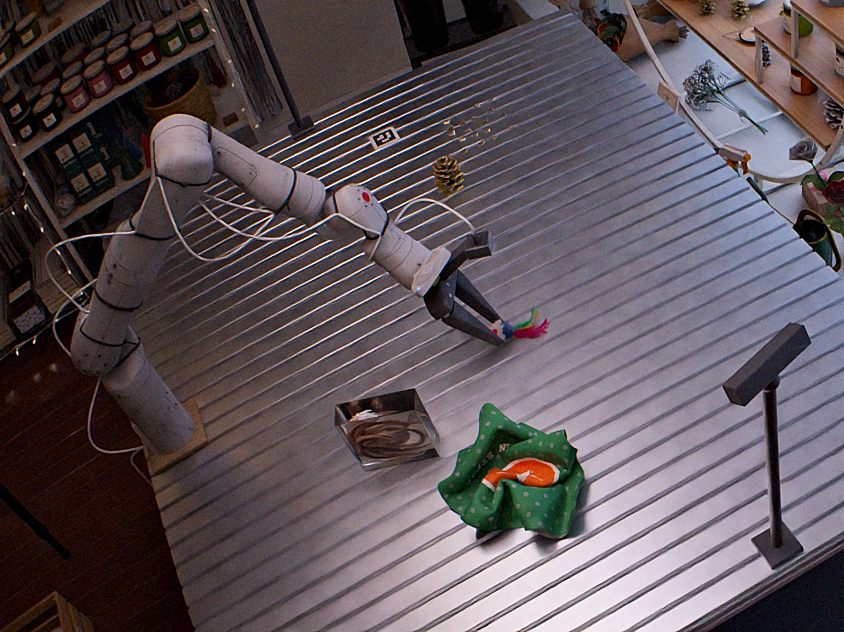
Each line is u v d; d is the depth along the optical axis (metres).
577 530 1.550
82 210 2.657
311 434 1.655
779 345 1.147
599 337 1.773
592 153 2.038
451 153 2.054
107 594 2.403
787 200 2.678
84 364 1.370
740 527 1.551
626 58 2.974
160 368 1.748
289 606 1.477
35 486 2.597
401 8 2.801
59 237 2.854
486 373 1.730
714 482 1.595
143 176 2.733
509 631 1.457
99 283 1.286
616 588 1.496
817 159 2.747
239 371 1.748
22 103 2.283
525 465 1.600
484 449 1.554
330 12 3.107
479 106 2.152
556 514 1.541
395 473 1.610
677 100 2.721
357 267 1.873
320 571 1.511
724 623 2.116
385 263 1.538
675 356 1.735
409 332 1.780
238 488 1.596
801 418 1.676
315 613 1.471
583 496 1.583
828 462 1.614
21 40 2.101
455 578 1.505
